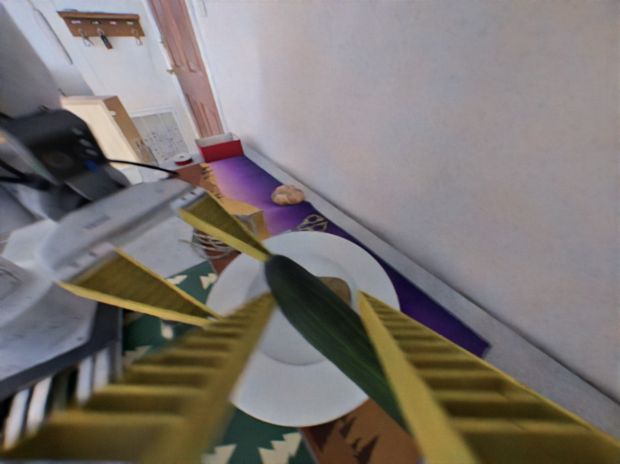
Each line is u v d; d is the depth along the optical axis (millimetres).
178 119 1739
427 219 379
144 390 60
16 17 1281
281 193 563
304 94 496
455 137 289
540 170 237
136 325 334
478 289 360
